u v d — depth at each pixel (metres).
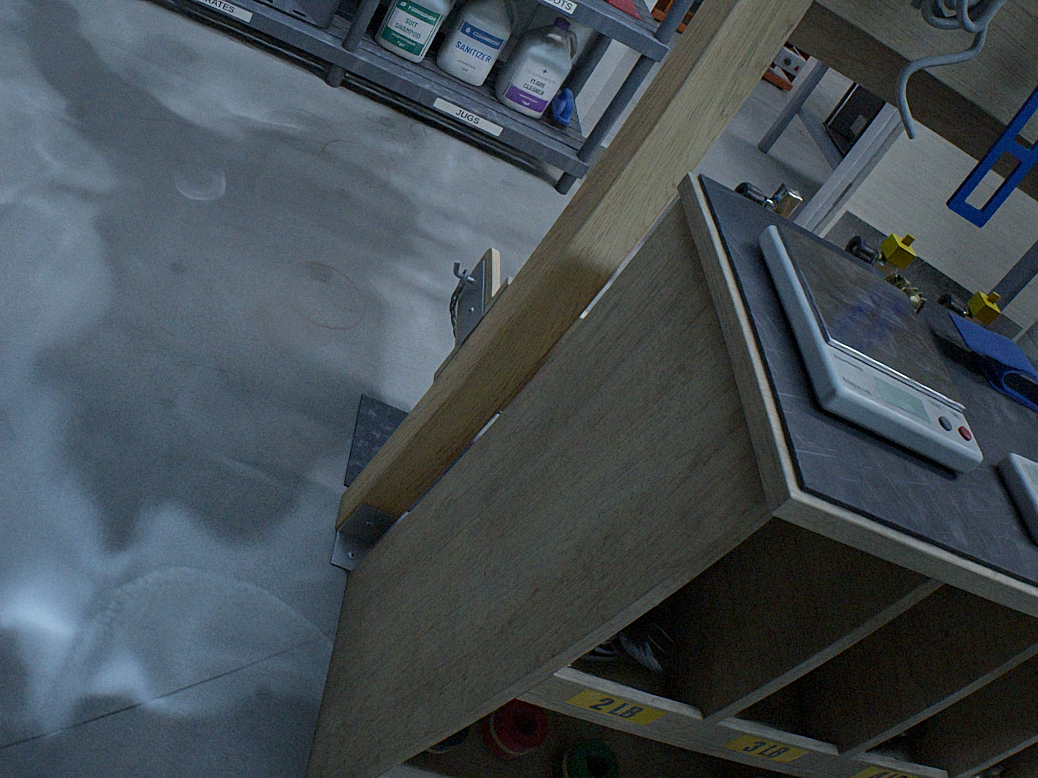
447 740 0.867
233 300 1.577
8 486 1.138
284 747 0.950
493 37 2.282
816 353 0.511
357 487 1.234
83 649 0.985
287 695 1.009
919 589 0.457
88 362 1.358
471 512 0.888
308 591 1.145
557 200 2.270
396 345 1.615
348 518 1.217
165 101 2.029
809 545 0.587
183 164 1.857
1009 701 0.558
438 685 0.746
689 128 0.780
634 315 0.740
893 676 0.577
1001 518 0.456
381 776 0.858
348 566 1.191
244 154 1.960
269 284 1.642
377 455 1.216
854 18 0.674
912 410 0.480
